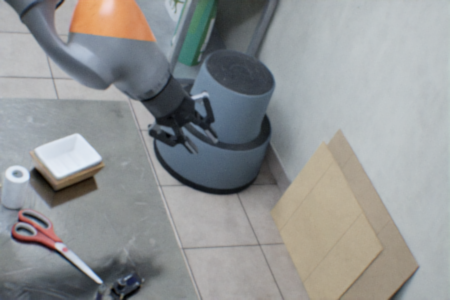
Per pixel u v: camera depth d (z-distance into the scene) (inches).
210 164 119.59
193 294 61.23
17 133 67.75
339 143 113.30
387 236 103.16
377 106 106.20
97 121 72.00
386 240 103.20
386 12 104.31
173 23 144.47
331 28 115.90
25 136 67.80
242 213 121.94
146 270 61.51
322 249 112.77
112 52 53.50
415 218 99.06
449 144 93.56
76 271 59.33
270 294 111.94
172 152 121.51
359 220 107.47
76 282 58.60
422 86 97.97
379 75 105.79
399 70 102.01
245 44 139.59
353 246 107.72
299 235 117.33
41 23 53.10
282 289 113.30
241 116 117.10
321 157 115.67
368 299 104.35
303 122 122.75
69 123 70.67
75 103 72.82
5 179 60.22
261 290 111.97
